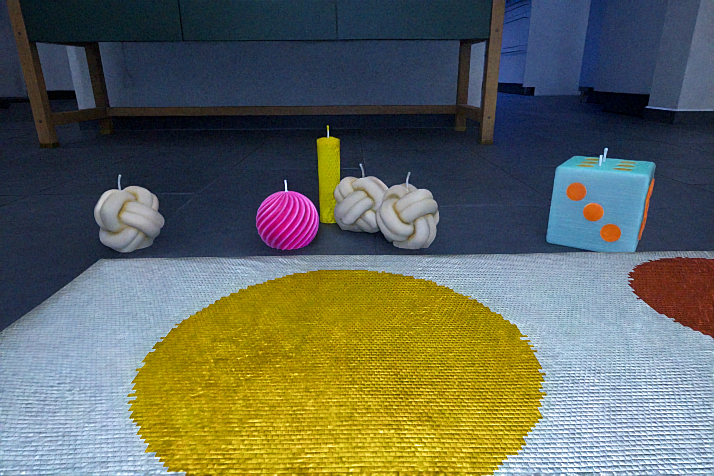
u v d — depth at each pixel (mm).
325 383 323
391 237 572
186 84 1821
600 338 375
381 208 570
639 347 363
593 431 278
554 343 369
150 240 604
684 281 472
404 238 578
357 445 269
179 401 306
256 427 283
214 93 1834
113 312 418
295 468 253
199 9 1303
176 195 854
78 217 725
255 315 415
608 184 538
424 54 1797
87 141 1571
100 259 535
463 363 344
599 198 548
